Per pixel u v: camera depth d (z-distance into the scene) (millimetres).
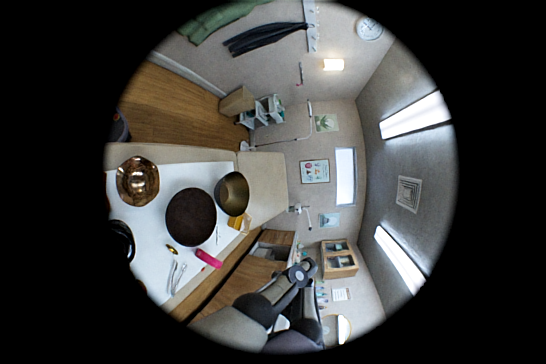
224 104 1146
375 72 589
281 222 2153
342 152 1758
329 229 1881
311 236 2006
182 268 197
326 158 1763
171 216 222
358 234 1702
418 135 371
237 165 728
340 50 486
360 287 719
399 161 706
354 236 1732
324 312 537
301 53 621
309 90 1322
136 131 250
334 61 641
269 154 994
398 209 702
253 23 244
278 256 1739
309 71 900
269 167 990
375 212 1218
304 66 818
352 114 1503
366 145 1449
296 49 570
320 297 806
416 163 451
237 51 512
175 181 282
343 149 1727
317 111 1688
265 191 940
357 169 1617
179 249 226
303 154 1868
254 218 824
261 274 1021
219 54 476
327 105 1615
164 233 190
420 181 403
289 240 1777
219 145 1281
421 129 317
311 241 2019
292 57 684
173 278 136
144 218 131
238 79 931
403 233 532
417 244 288
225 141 1401
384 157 994
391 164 860
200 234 325
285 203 1182
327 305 637
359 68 654
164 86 365
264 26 279
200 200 372
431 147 247
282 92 1370
